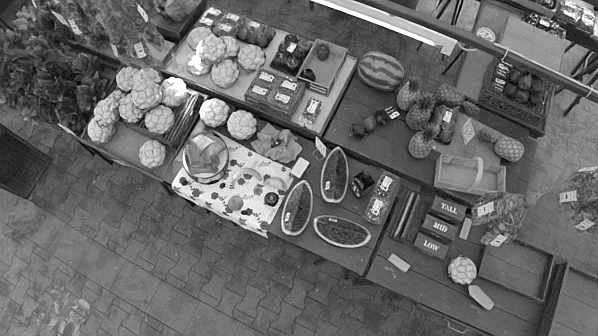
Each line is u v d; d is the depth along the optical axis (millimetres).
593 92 942
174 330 2692
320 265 2844
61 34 2535
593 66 2648
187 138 2283
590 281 1939
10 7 3733
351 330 2690
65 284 2792
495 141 2094
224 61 2233
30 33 2437
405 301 2751
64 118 2316
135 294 2774
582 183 1298
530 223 2925
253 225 2087
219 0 3668
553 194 3002
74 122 2339
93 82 2252
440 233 2019
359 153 2147
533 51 2264
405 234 2060
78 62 2321
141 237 2913
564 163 3090
